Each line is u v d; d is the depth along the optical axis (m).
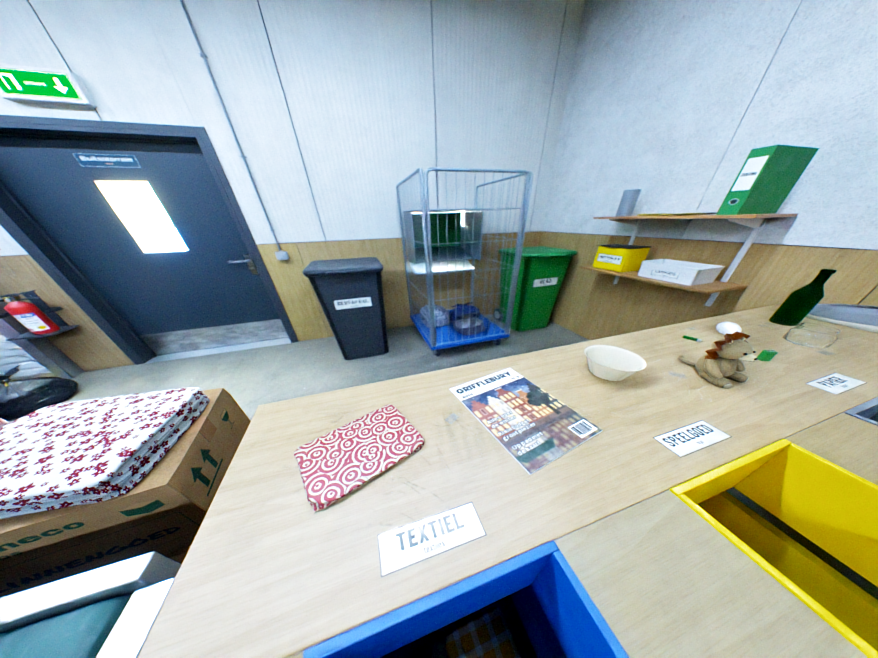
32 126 1.355
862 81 0.931
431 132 1.911
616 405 0.593
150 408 0.555
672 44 1.395
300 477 0.445
